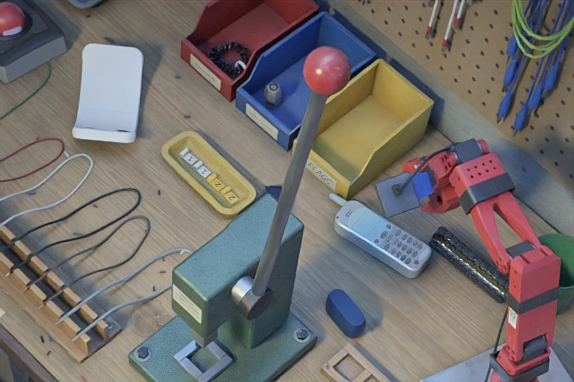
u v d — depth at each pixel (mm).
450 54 1676
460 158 1464
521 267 1417
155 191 1707
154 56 1804
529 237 1458
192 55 1779
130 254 1660
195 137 1734
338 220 1699
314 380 1617
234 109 1783
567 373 1657
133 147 1732
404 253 1691
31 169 1695
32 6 1783
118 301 1628
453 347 1666
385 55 1798
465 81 1689
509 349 1513
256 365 1591
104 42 1802
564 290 1629
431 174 1502
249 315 1399
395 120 1808
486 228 1449
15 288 1606
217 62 1800
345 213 1705
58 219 1651
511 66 1581
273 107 1782
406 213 1747
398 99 1784
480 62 1644
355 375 1622
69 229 1663
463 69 1677
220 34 1832
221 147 1752
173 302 1440
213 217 1702
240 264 1397
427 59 1717
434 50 1694
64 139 1723
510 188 1459
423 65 1731
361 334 1656
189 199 1709
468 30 1621
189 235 1684
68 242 1655
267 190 1717
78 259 1646
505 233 1755
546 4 1495
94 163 1713
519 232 1471
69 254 1647
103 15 1823
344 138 1782
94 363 1586
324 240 1710
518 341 1486
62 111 1742
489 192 1451
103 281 1637
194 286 1378
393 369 1640
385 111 1813
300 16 1824
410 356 1651
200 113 1772
